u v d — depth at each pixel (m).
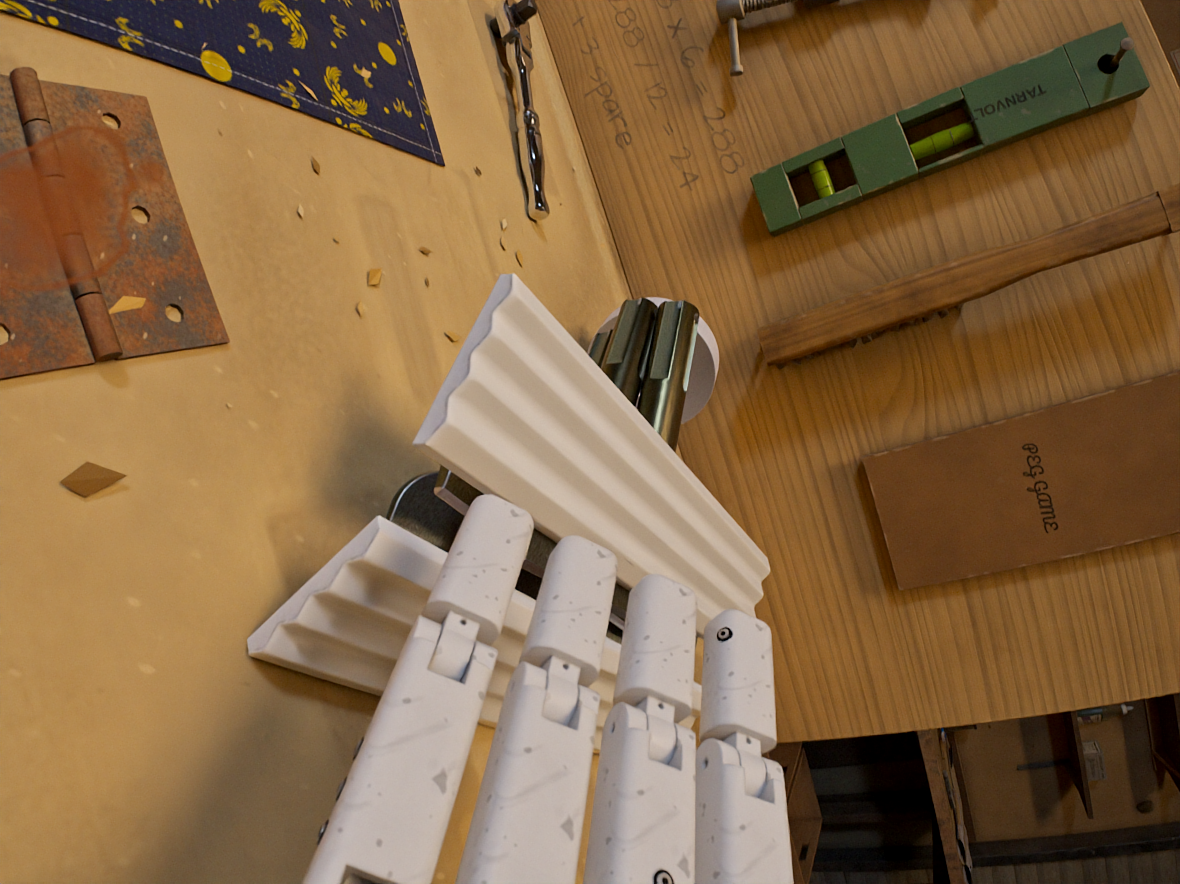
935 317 0.365
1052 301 0.333
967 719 0.379
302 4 0.224
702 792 0.108
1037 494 0.341
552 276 0.351
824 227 0.388
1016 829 2.104
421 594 0.152
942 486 0.366
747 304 0.417
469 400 0.143
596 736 0.242
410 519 0.191
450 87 0.310
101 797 0.109
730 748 0.111
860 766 2.366
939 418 0.370
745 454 0.429
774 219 0.384
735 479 0.435
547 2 0.456
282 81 0.205
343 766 0.159
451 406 0.139
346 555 0.141
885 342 0.380
